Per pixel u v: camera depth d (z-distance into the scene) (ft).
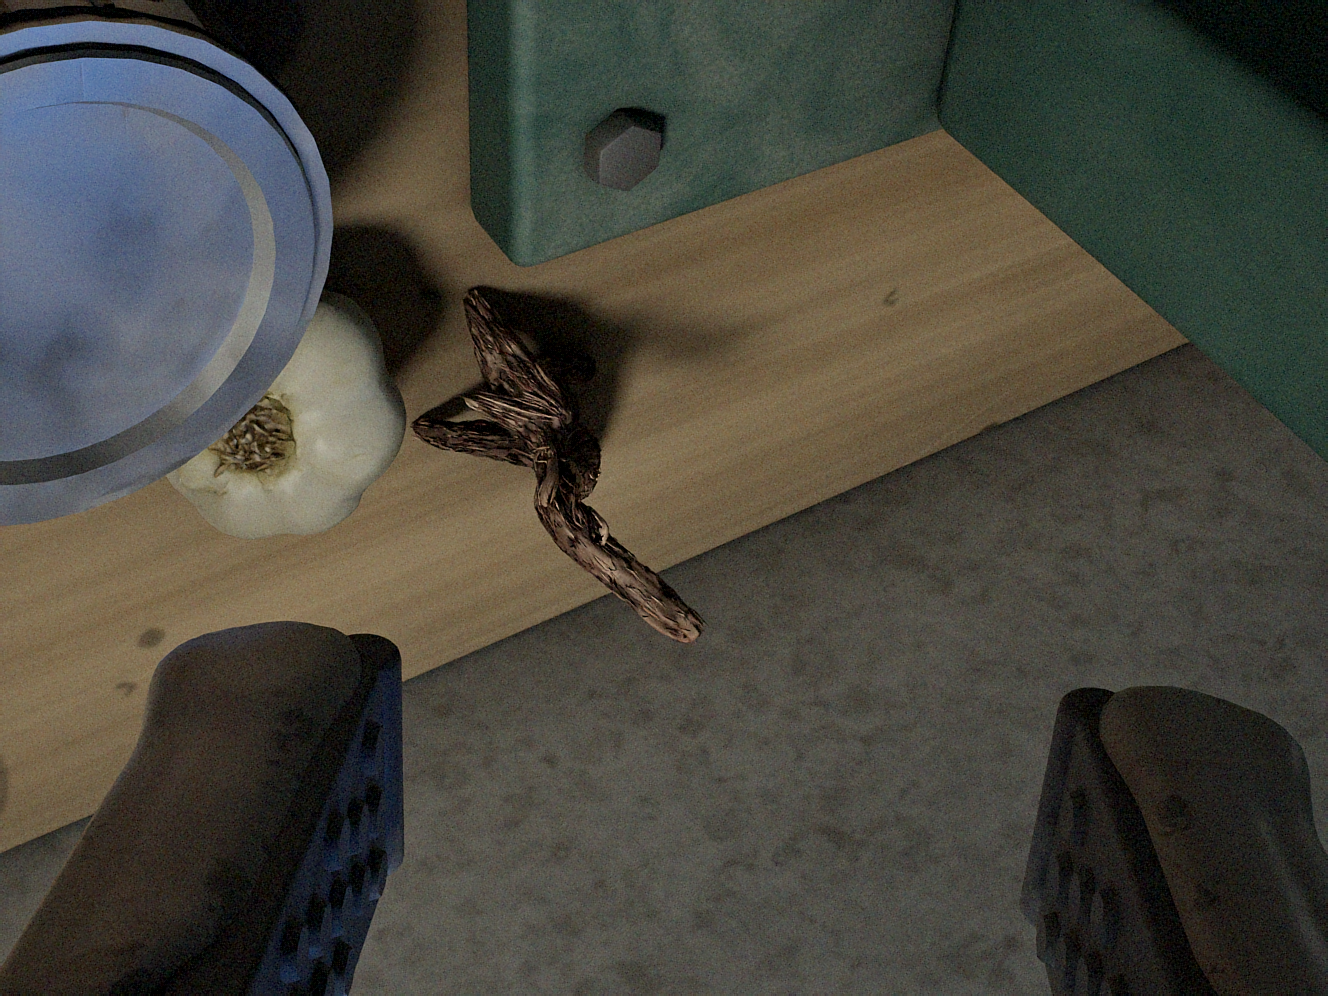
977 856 1.336
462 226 1.119
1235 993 0.239
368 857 0.314
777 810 1.359
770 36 1.047
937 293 1.452
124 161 0.728
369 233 1.082
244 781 0.274
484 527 1.340
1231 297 0.976
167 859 0.255
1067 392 1.681
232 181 0.766
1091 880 0.289
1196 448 1.654
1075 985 0.295
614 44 0.986
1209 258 0.980
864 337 1.438
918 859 1.332
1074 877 0.294
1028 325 1.561
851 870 1.324
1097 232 1.058
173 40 0.699
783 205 1.273
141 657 1.229
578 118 1.010
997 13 1.064
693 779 1.376
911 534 1.563
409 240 1.103
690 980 1.255
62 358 0.780
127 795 0.275
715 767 1.384
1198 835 0.272
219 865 0.255
